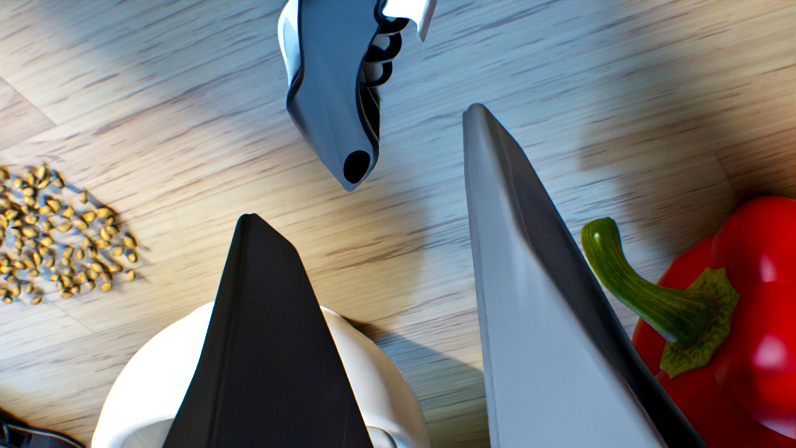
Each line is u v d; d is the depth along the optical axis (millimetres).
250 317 181
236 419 170
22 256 332
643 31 257
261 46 262
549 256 166
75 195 308
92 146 291
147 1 250
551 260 166
